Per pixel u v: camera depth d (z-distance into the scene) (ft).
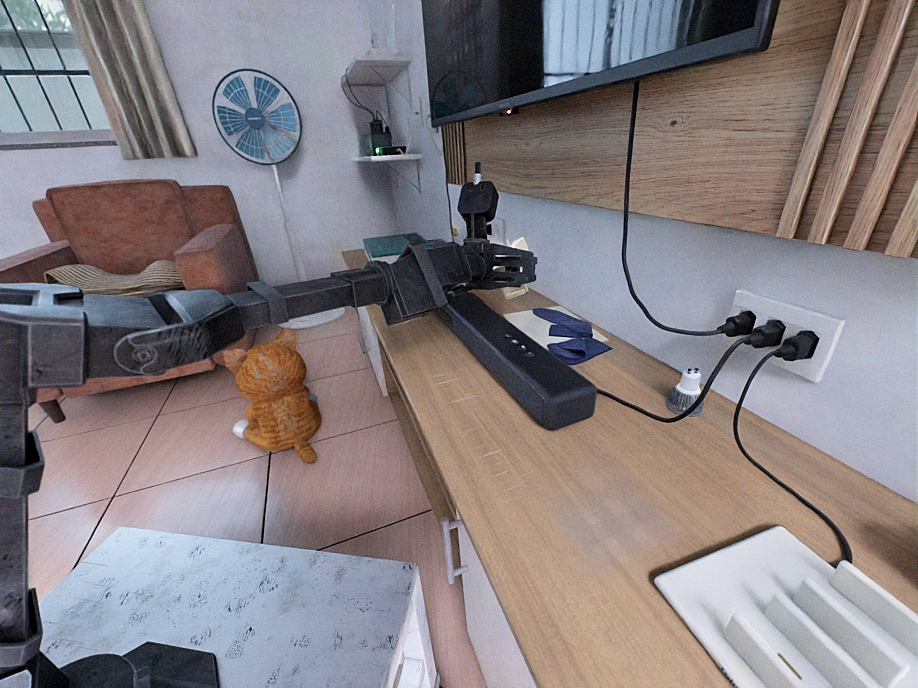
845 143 1.190
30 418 5.051
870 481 1.390
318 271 8.308
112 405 5.225
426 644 1.865
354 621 1.478
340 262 8.399
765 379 1.699
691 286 1.947
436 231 5.830
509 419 1.816
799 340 1.441
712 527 1.261
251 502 3.609
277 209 7.563
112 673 1.137
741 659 0.908
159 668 1.348
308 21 6.608
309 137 7.280
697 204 1.713
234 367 3.729
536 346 2.037
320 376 5.621
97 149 6.293
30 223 6.357
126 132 6.171
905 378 1.272
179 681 1.311
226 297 1.013
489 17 2.346
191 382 5.665
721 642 0.941
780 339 1.576
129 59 5.918
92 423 4.877
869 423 1.387
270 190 7.394
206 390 5.442
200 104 6.531
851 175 1.207
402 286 1.287
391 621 1.471
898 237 1.125
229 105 6.071
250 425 4.323
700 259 1.870
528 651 0.981
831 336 1.406
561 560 1.188
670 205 1.842
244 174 7.144
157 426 4.747
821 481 1.402
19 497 0.759
